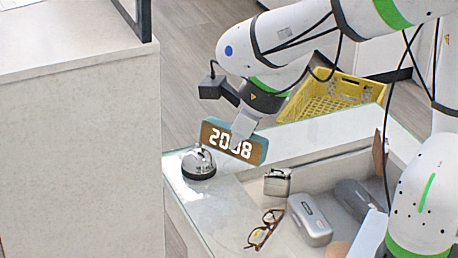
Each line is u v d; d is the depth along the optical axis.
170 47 4.043
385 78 3.745
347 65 3.621
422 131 3.382
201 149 1.513
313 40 1.131
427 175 1.115
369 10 1.015
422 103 3.614
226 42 1.243
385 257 1.251
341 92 3.560
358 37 1.072
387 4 0.991
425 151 1.191
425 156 1.171
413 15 0.986
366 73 3.642
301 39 1.140
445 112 1.222
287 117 3.240
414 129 3.395
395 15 0.998
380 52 3.603
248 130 1.421
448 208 1.109
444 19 1.166
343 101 3.583
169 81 3.705
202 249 1.354
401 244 1.186
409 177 1.139
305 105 3.510
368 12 1.018
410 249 1.175
